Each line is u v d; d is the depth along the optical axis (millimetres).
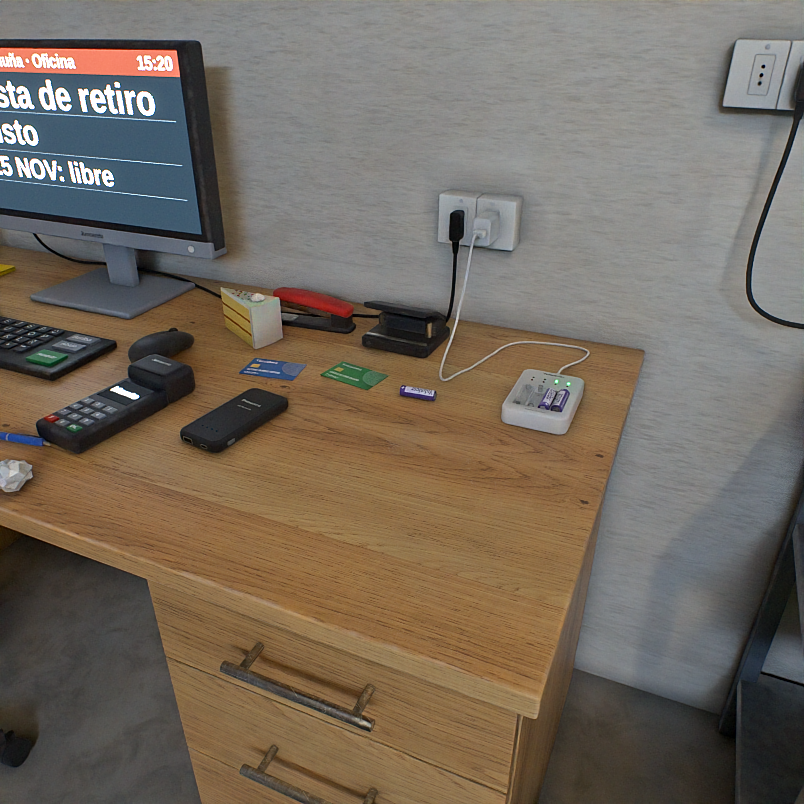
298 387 970
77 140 1138
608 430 871
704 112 911
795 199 914
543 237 1074
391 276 1213
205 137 1062
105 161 1134
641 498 1211
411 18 1006
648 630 1336
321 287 1283
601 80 943
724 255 980
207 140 1068
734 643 1269
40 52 1088
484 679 542
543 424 859
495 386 975
